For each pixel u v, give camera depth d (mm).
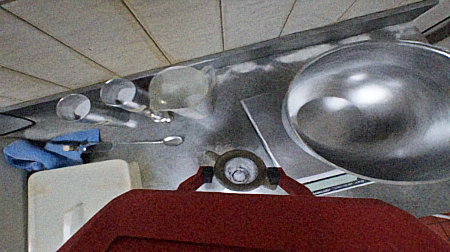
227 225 77
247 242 68
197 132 376
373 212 78
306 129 254
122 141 392
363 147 226
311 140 245
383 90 226
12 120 438
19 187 357
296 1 263
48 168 357
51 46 246
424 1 327
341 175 266
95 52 278
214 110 382
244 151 155
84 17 212
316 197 92
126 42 271
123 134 395
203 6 234
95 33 240
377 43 174
